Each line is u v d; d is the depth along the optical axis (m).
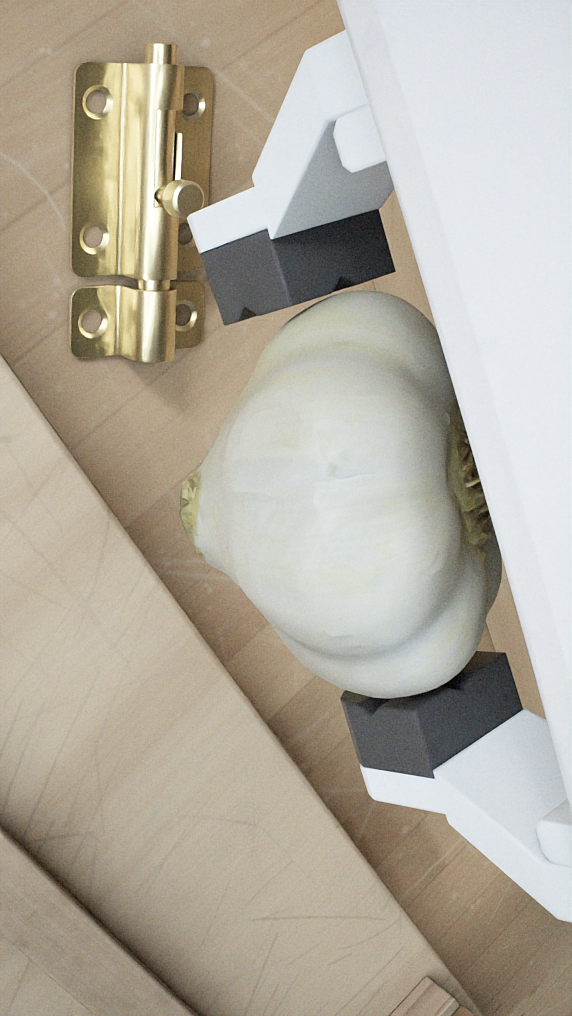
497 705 0.167
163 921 0.266
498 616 0.317
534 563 0.121
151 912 0.263
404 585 0.141
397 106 0.114
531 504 0.118
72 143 0.224
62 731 0.237
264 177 0.145
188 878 0.266
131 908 0.259
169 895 0.264
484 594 0.157
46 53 0.216
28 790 0.236
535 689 0.324
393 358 0.146
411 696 0.164
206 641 0.253
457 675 0.167
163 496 0.257
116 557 0.233
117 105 0.226
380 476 0.141
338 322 0.148
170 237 0.230
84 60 0.221
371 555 0.140
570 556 0.117
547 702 0.127
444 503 0.145
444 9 0.106
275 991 0.293
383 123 0.117
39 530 0.223
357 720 0.169
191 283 0.246
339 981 0.305
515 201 0.108
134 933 0.262
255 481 0.145
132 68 0.223
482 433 0.121
